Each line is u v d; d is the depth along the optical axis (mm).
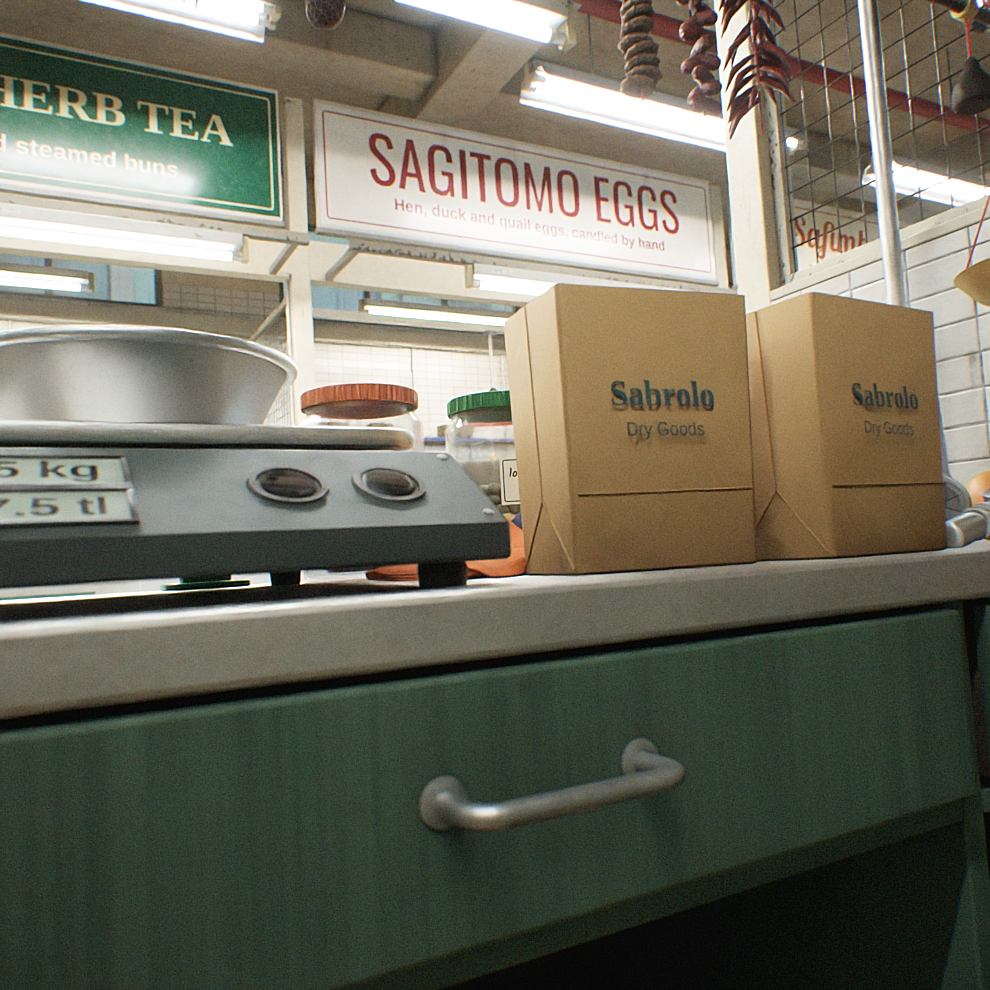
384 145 3965
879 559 488
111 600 524
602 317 487
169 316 5035
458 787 348
